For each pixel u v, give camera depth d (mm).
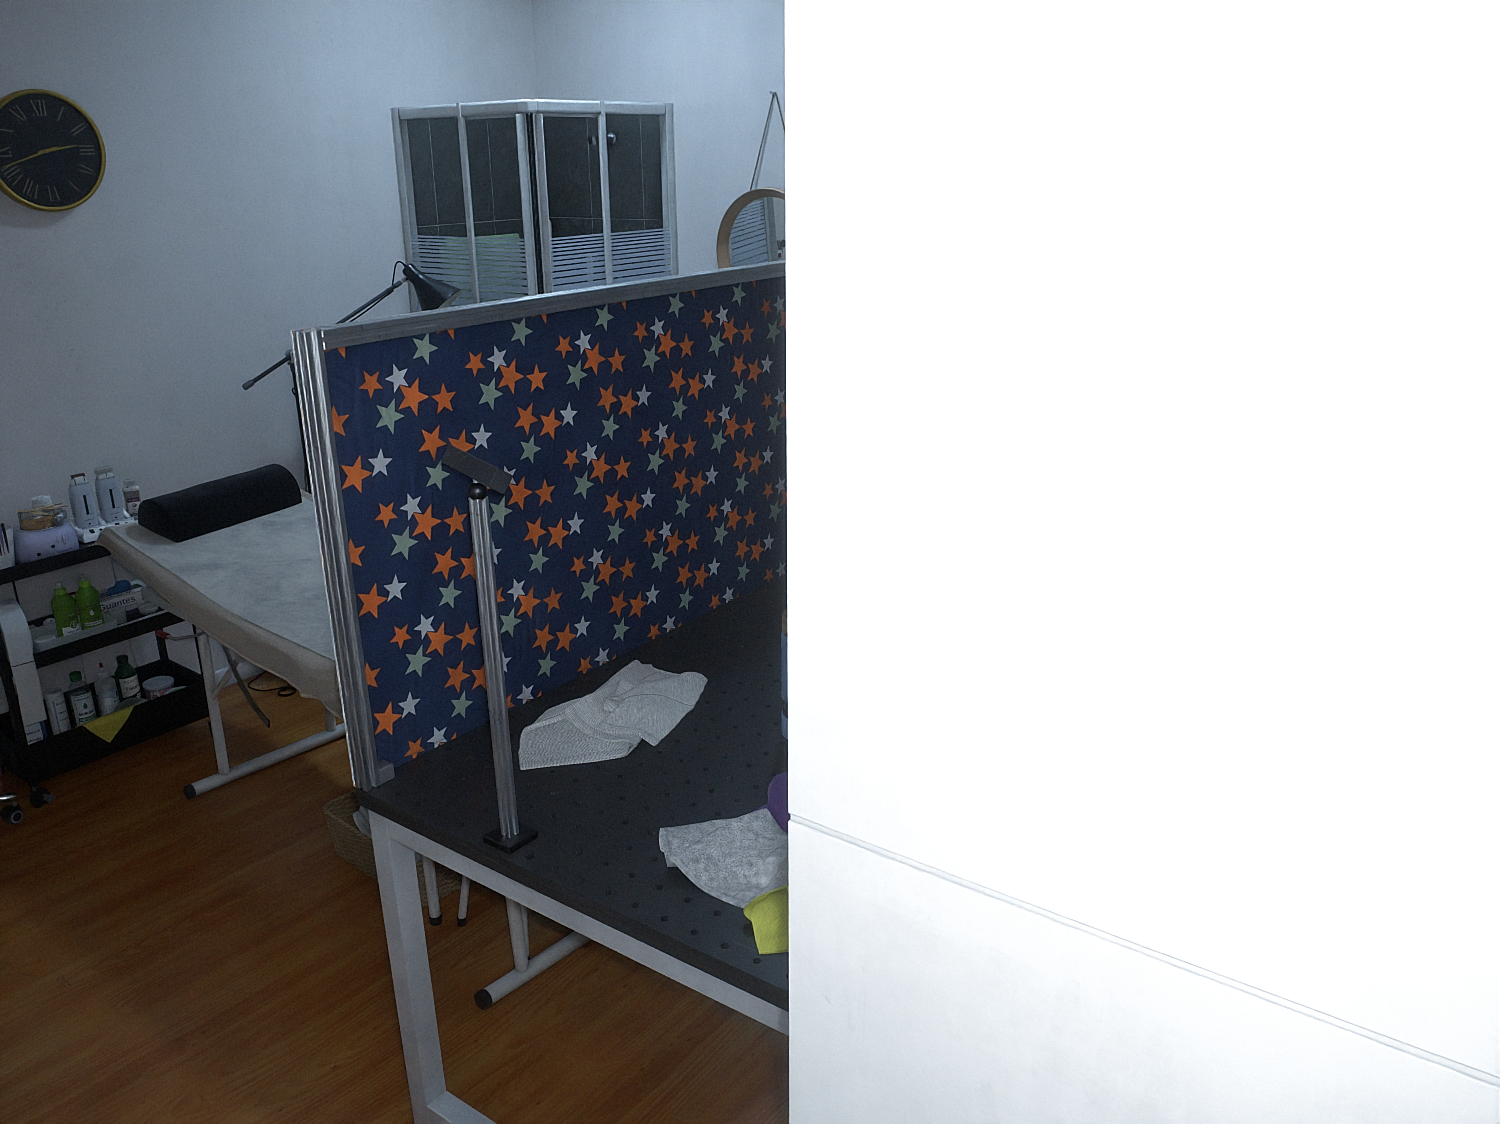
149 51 3743
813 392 742
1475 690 554
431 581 1997
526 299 2017
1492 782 560
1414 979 608
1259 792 634
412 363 1883
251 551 3434
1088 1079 755
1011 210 631
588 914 1657
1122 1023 728
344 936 2962
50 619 3748
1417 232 519
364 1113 2403
